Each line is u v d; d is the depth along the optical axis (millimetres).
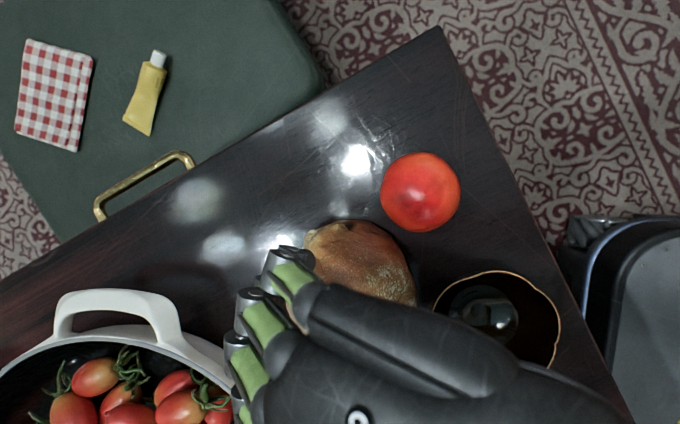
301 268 139
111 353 339
